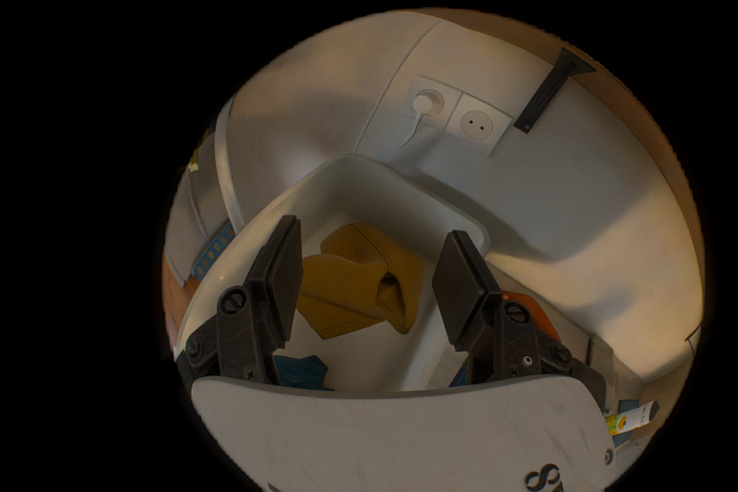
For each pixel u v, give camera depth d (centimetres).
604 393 6.1
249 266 26.4
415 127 32.8
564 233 38.8
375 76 28.9
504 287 50.6
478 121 29.8
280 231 6.8
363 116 36.8
